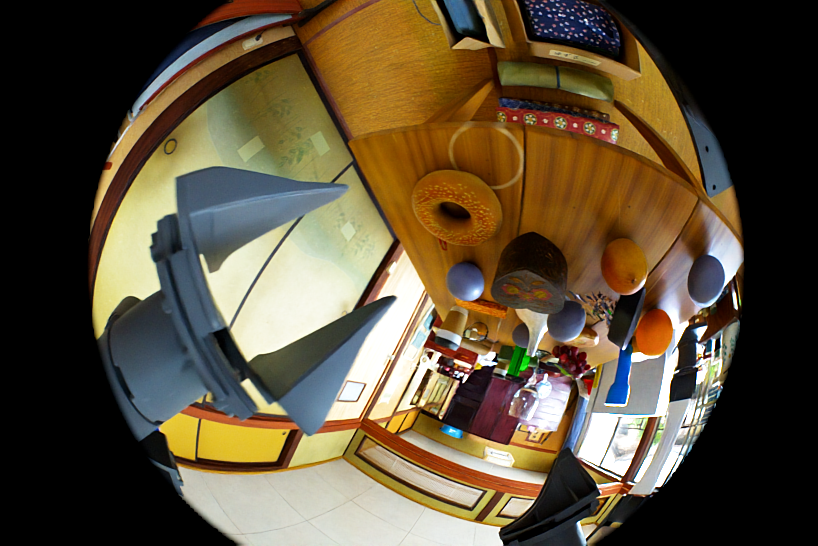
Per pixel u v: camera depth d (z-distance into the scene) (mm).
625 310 150
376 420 2165
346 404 1605
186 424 318
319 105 794
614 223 138
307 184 80
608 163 101
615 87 239
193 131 313
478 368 3714
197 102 248
